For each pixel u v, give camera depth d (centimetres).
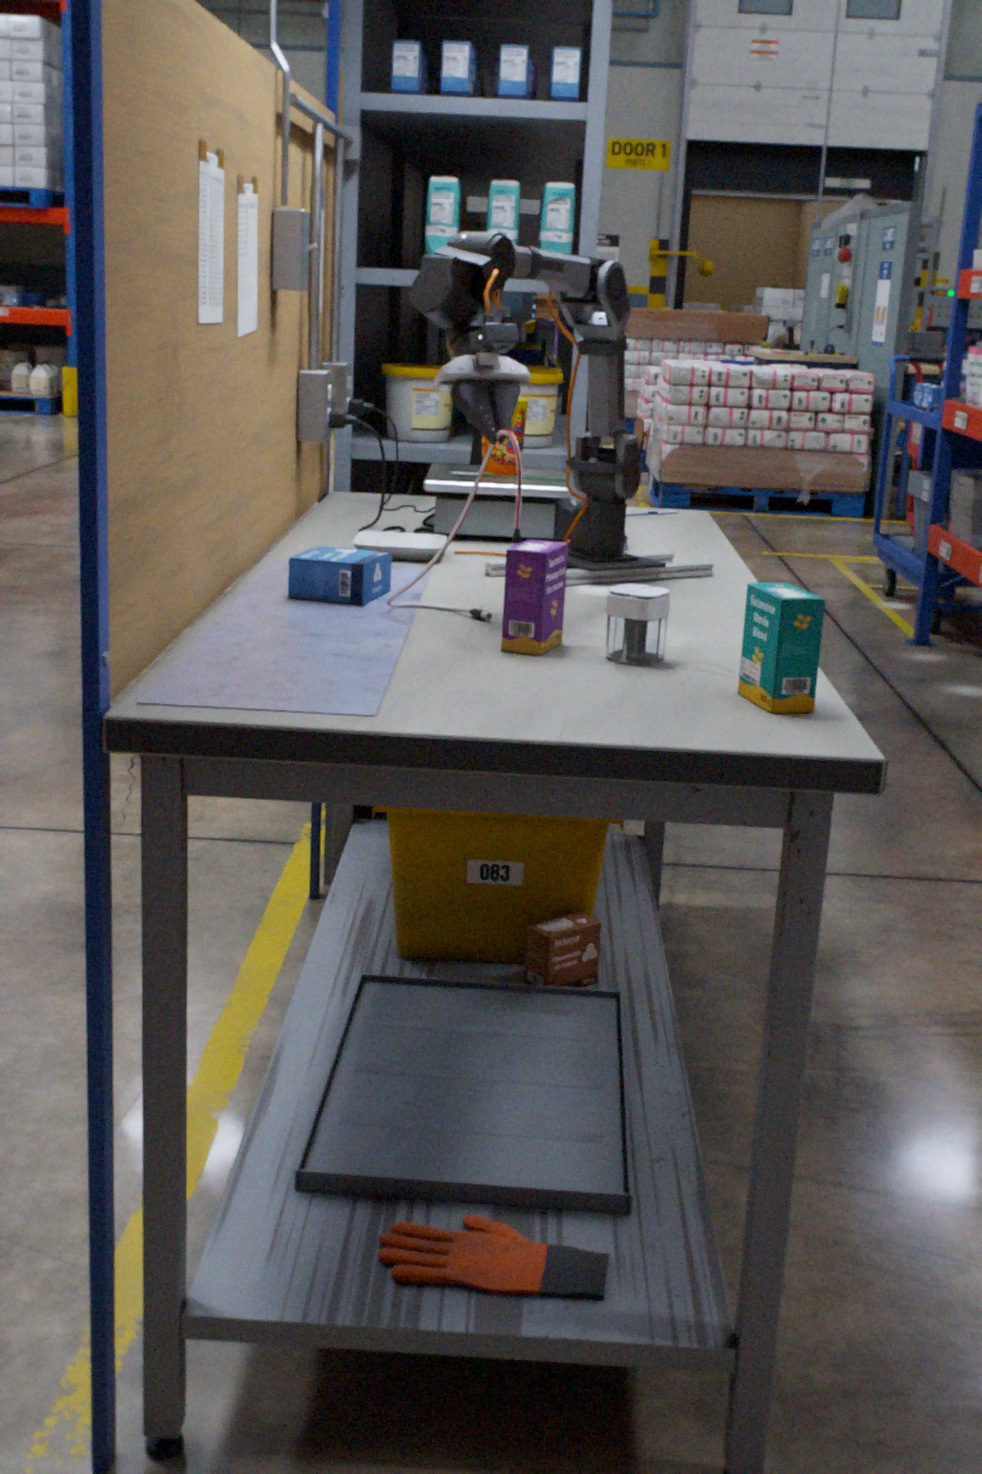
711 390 991.4
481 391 206.5
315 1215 202.0
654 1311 186.4
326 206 308.0
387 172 412.3
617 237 1887.0
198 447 202.2
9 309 1390.6
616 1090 233.4
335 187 305.3
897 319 974.2
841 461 998.1
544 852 271.7
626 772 160.9
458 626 211.0
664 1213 206.2
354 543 255.6
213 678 177.5
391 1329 181.2
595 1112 226.9
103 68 150.6
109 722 161.3
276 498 266.5
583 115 321.1
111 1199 177.7
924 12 1810.1
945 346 1899.5
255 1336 182.0
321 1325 181.4
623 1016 254.9
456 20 423.7
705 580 253.4
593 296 231.8
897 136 1842.9
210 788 166.9
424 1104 226.8
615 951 286.5
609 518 247.7
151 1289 180.8
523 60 325.8
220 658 186.7
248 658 187.4
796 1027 170.6
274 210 246.4
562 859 272.0
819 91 1833.6
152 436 177.5
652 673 190.5
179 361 188.9
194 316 195.8
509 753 160.8
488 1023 252.4
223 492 220.3
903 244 972.0
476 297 210.2
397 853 272.4
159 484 182.1
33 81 1340.2
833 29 1817.2
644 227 1883.5
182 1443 187.6
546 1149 216.6
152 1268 180.1
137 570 174.0
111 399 159.6
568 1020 254.8
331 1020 254.7
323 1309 183.8
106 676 163.0
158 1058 173.8
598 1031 251.6
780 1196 175.5
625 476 245.2
